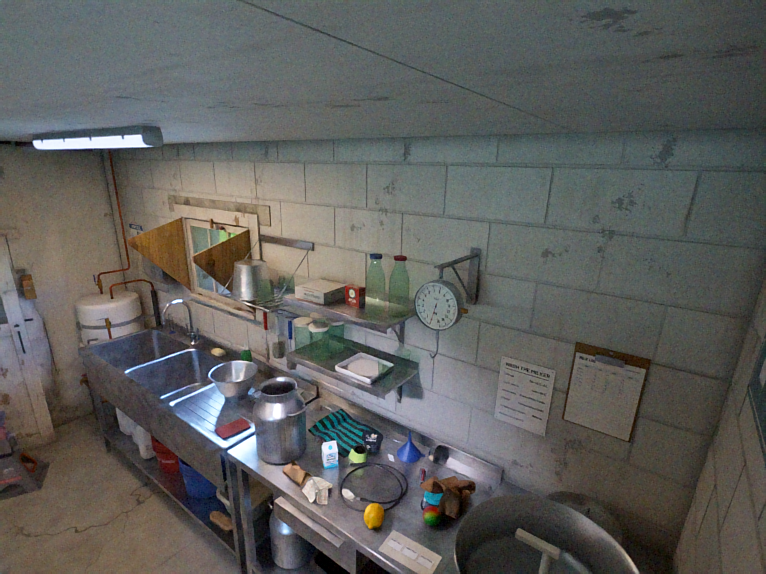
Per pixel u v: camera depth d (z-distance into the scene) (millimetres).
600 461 1498
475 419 1780
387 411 2089
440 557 1400
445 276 1699
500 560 889
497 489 1698
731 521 851
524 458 1683
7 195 2916
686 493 1352
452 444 1889
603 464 1494
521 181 1427
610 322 1366
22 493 2763
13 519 2565
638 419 1389
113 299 3210
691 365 1258
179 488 2588
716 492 1054
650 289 1274
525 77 567
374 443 1885
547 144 1350
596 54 450
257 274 2122
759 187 1073
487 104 800
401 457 1869
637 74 532
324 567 1992
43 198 3083
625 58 462
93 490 2811
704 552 1009
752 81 550
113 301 3176
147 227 3162
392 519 1550
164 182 2851
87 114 1148
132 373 2635
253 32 408
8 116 1253
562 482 1607
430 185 1639
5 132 1985
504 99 741
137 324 3332
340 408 2211
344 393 2253
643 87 608
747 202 1094
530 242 1459
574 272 1395
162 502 2729
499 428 1719
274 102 848
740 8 317
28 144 2938
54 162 3092
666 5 316
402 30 391
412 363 1906
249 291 2118
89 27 406
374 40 423
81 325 3144
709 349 1221
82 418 3598
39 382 3098
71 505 2683
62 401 3457
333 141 1881
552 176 1367
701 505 1178
